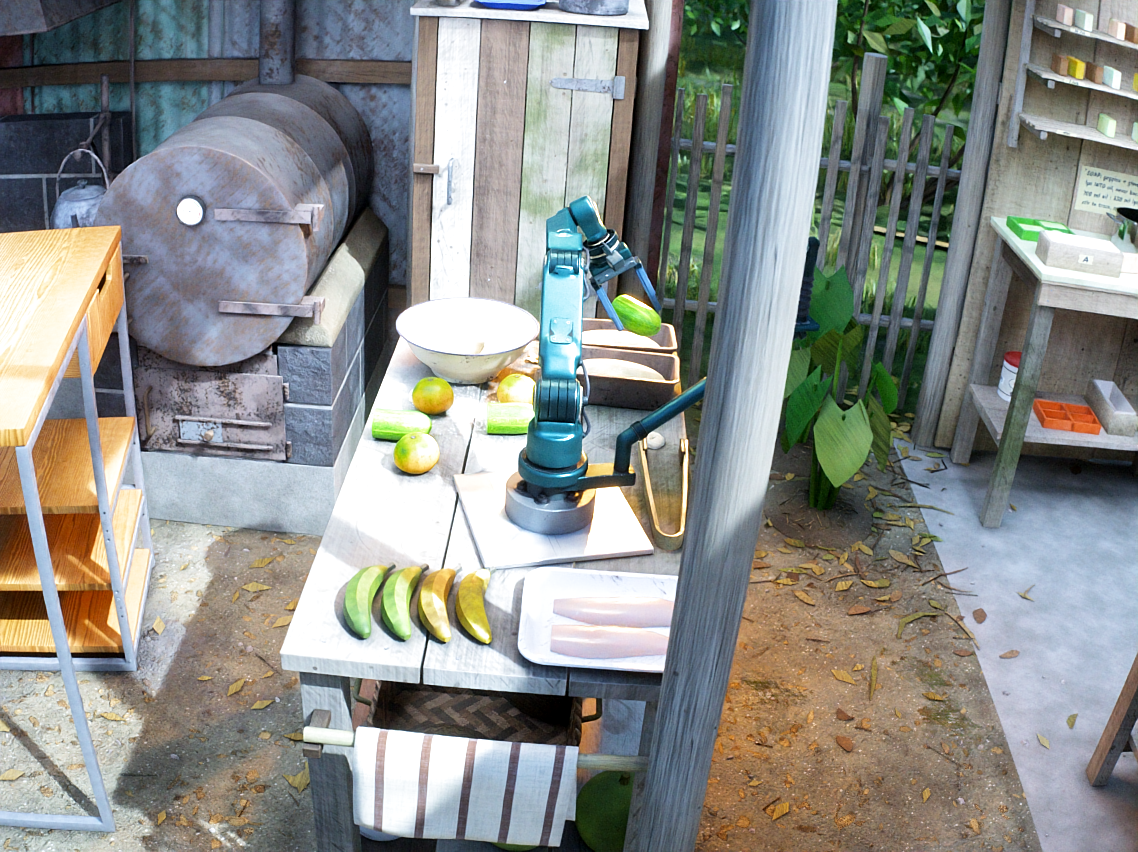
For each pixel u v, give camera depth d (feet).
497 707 7.490
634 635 5.419
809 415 10.913
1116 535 11.760
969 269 12.301
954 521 11.858
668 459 7.032
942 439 13.146
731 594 4.445
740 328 3.934
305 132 10.446
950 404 12.931
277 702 8.847
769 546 11.267
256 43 11.910
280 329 9.787
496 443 7.068
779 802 8.236
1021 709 9.205
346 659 5.217
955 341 12.695
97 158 10.237
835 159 12.564
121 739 8.263
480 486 6.548
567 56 9.843
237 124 9.803
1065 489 12.599
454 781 5.190
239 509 10.832
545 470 6.093
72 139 11.848
